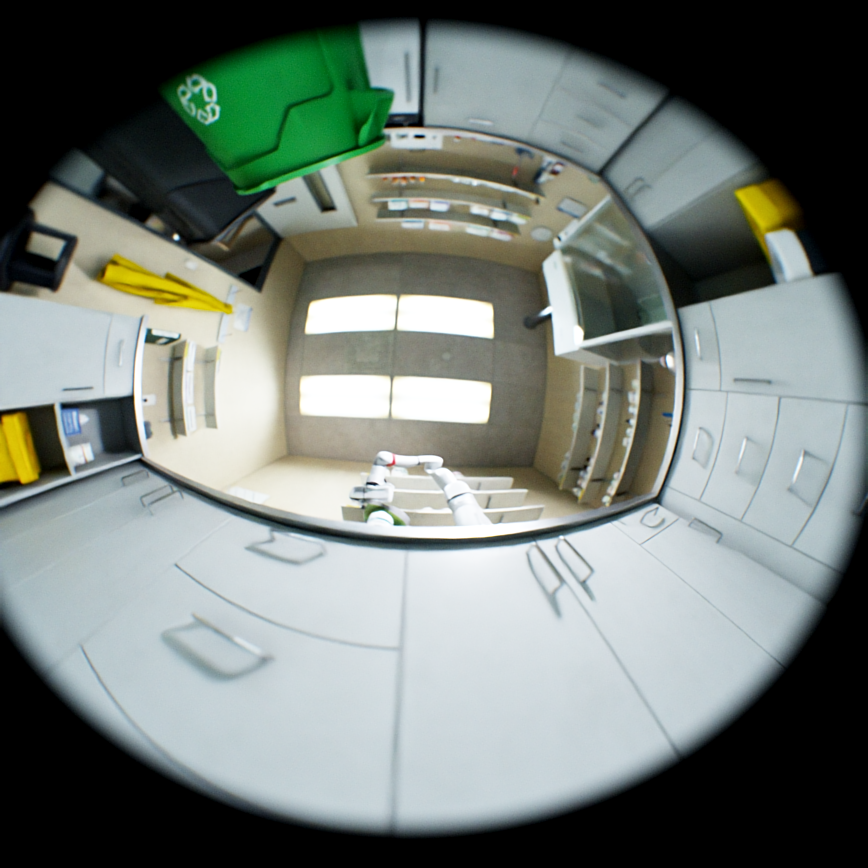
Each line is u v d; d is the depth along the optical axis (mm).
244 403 1564
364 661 94
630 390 918
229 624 83
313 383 2246
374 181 565
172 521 220
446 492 672
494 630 140
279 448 2242
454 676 70
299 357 2181
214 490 396
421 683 63
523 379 2182
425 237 1479
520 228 1013
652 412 716
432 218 1011
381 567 291
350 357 2163
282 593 184
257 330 1515
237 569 196
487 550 337
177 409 747
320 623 146
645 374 678
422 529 392
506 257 1636
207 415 1057
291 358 2183
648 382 687
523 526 381
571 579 202
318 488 1629
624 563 179
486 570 278
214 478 1161
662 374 591
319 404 2300
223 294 899
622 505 371
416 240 1550
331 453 2436
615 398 1010
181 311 590
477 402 2256
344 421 2343
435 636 142
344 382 2239
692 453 220
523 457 2396
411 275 1927
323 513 1255
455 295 1980
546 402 2176
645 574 119
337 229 1243
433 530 389
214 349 949
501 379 2194
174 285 374
